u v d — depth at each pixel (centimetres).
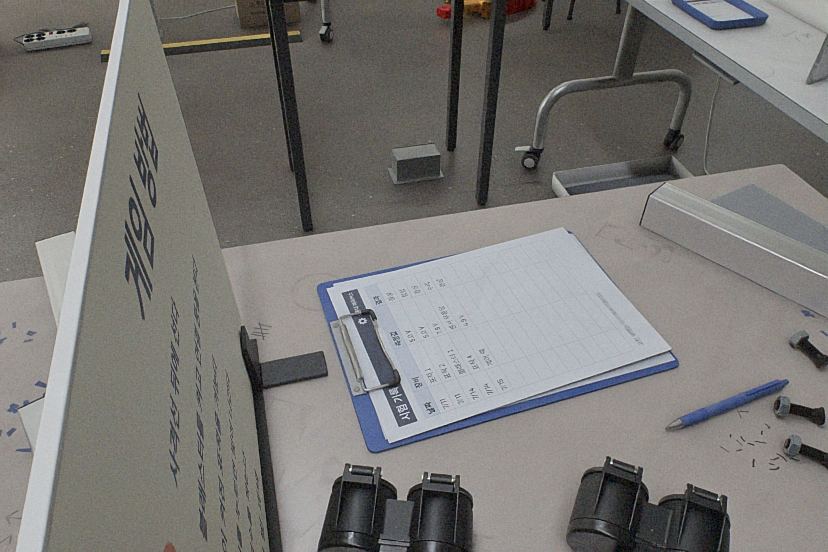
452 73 207.9
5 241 190.0
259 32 308.9
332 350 63.8
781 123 244.2
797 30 125.7
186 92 261.8
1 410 58.3
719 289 70.5
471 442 55.9
